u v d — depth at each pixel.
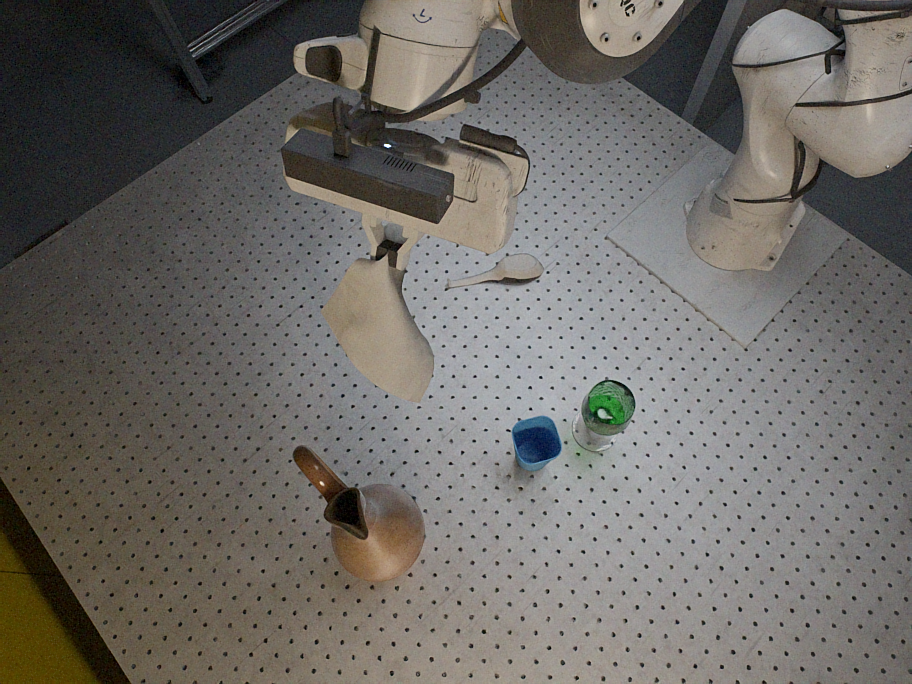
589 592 0.874
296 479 0.948
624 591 0.875
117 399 1.007
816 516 0.909
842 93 0.720
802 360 1.014
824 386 0.989
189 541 0.914
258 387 1.010
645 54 0.388
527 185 1.162
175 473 0.956
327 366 1.022
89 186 2.171
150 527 0.924
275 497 0.937
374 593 0.880
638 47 0.377
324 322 1.055
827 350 1.014
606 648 0.845
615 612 0.863
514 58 0.418
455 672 0.837
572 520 0.914
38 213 2.129
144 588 0.889
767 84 0.791
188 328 1.056
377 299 0.563
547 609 0.866
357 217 1.141
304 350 1.035
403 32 0.417
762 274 1.064
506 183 0.473
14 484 0.954
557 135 1.209
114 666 0.986
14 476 0.959
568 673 0.834
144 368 1.028
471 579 0.884
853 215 2.052
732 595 0.868
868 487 0.924
